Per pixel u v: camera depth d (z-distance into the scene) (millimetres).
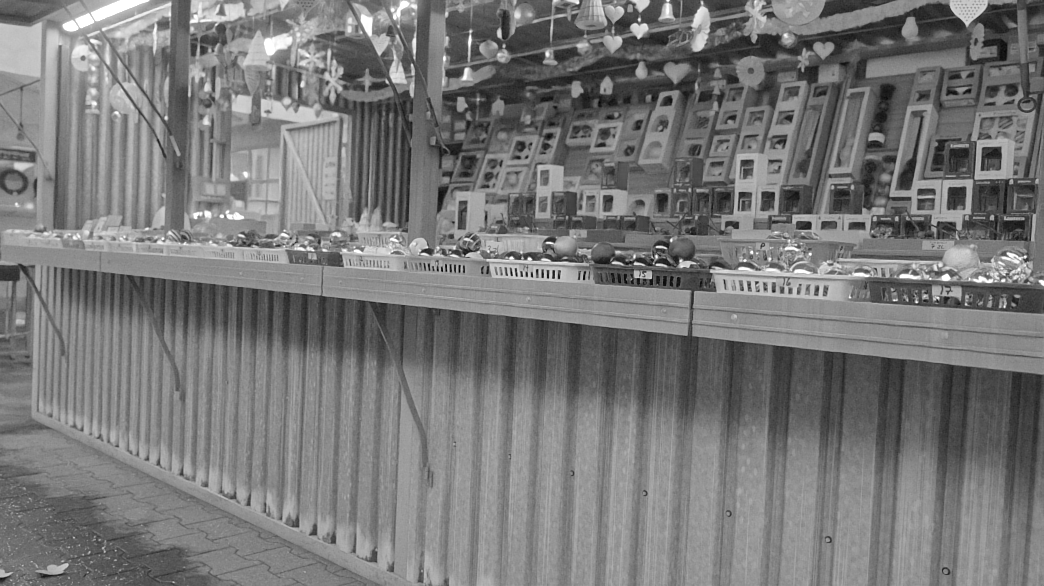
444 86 3574
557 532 2048
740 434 1719
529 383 2111
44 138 4497
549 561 2067
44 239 3758
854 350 1286
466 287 1866
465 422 2269
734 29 3762
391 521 2481
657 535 1852
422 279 1971
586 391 1988
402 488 2448
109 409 3911
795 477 1639
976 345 1172
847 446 1568
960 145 2319
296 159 6435
